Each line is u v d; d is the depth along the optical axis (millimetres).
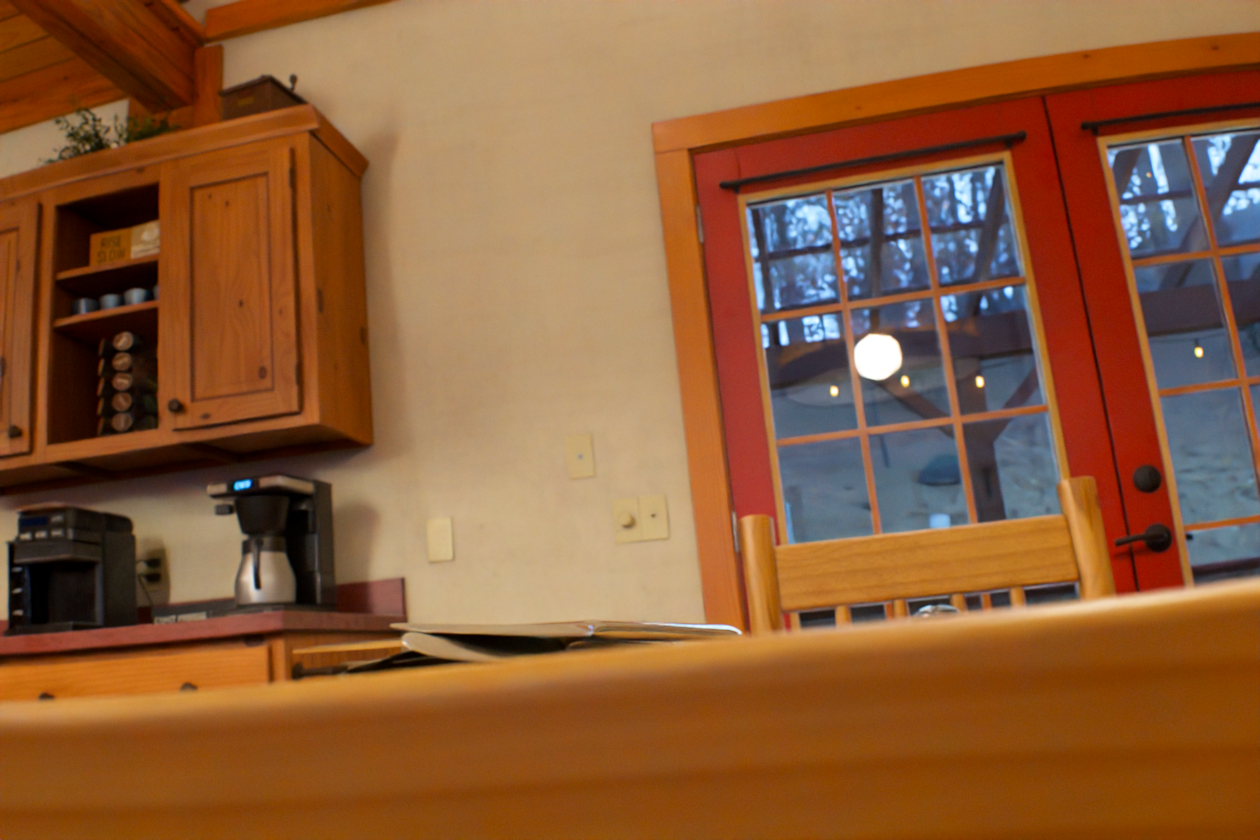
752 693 124
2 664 2269
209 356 2617
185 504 2921
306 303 2618
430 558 2760
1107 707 117
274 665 2154
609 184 2871
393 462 2835
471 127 2977
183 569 2887
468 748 129
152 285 2913
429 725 131
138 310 2728
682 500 2677
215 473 2922
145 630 2176
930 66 2771
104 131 3206
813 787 121
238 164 2704
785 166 2792
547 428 2776
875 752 121
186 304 2656
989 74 2719
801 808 121
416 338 2889
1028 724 118
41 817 138
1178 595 120
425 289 2911
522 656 334
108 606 2616
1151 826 114
